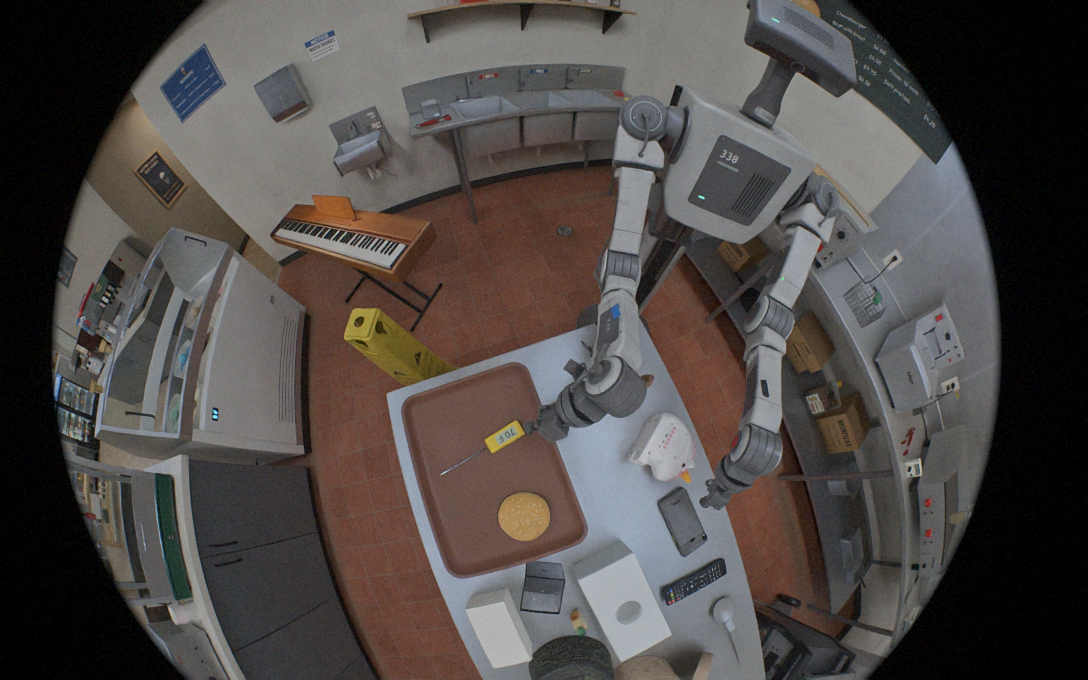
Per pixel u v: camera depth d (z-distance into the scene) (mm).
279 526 812
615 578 355
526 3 789
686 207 458
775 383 315
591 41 1190
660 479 446
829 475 787
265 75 633
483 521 440
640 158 383
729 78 976
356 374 1545
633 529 451
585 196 2192
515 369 551
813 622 614
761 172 307
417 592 1023
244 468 764
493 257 1890
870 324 632
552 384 584
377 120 1347
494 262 1869
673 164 400
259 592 495
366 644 830
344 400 1474
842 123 491
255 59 494
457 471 480
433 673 783
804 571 852
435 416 524
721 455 1282
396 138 1552
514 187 2263
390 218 1056
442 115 1322
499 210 2118
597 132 1571
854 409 839
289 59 645
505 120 1333
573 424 349
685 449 441
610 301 447
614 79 1511
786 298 377
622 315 385
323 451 1336
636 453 467
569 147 2147
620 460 512
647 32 1104
